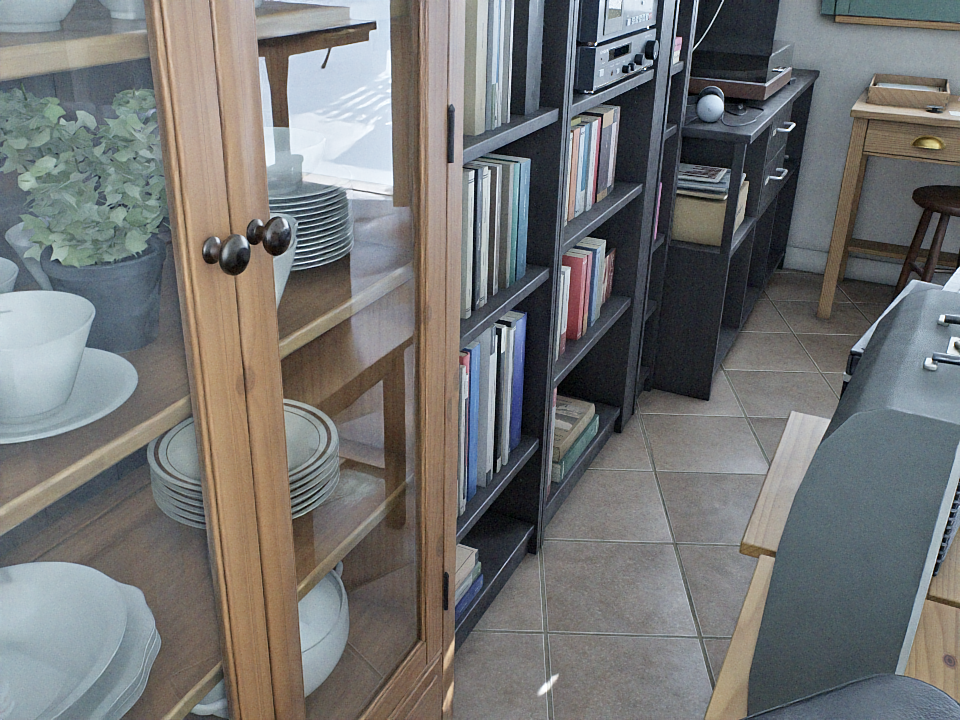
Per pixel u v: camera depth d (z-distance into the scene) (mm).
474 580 1825
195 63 689
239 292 791
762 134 2810
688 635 1868
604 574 2033
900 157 3070
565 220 1956
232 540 854
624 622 1897
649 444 2537
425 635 1331
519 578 2013
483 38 1408
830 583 903
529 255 1814
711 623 1901
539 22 1578
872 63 3440
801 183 3705
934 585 1264
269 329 839
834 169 3633
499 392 1762
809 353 3096
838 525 877
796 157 3638
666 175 2547
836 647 925
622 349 2486
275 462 891
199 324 754
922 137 3011
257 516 887
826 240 3746
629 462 2451
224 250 723
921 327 976
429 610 1318
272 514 905
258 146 773
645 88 2203
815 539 894
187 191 709
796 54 3538
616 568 2053
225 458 819
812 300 3527
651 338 2747
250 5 730
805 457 1556
